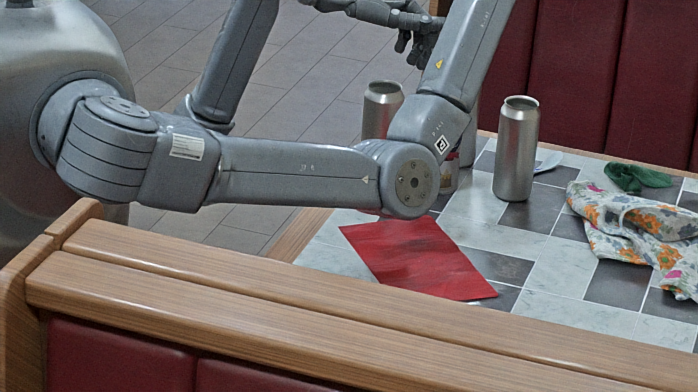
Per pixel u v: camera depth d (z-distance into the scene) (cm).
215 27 525.1
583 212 246.8
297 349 153.3
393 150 220.3
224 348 156.2
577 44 310.8
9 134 199.1
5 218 201.9
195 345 157.3
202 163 199.3
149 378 162.1
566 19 310.0
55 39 199.0
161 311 157.5
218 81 252.9
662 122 309.9
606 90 312.0
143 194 196.7
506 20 231.7
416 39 253.6
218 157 200.3
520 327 158.5
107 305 159.0
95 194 192.9
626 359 154.1
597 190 253.5
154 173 196.1
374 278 229.5
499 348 155.3
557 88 315.0
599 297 228.2
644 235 241.7
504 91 319.0
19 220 204.2
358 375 152.0
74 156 192.9
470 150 262.8
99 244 168.9
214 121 257.6
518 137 248.0
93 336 163.0
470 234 243.5
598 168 267.8
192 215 403.7
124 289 160.7
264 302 160.1
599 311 224.6
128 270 164.2
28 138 200.9
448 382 149.1
